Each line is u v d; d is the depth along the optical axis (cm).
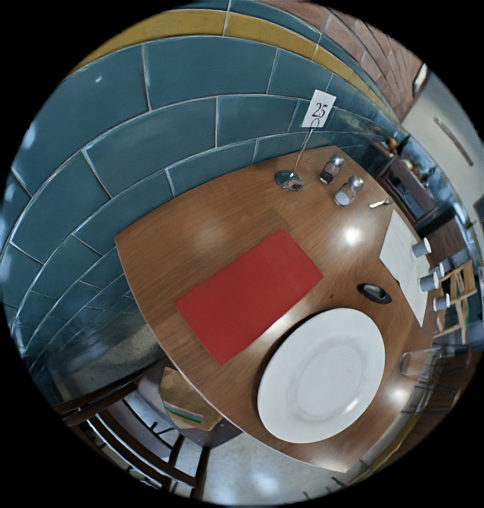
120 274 30.5
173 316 18.6
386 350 19.8
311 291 23.0
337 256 26.4
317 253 26.0
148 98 9.6
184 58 7.0
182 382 34.1
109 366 55.9
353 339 19.4
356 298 23.6
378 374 16.0
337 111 31.1
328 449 9.7
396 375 17.1
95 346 42.9
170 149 18.3
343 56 11.0
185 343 17.4
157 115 12.4
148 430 20.9
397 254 30.3
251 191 29.4
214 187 28.6
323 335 18.8
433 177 95.0
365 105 33.0
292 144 36.2
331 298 23.0
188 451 37.4
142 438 17.3
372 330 19.5
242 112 19.8
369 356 18.0
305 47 9.3
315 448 10.3
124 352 64.3
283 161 35.8
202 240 23.8
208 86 12.6
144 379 31.6
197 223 24.8
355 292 24.0
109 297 32.3
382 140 97.1
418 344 20.4
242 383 16.2
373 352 18.0
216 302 19.6
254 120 22.8
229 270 21.8
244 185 29.8
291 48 9.5
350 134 49.7
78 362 36.1
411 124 80.2
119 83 5.2
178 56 6.3
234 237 24.8
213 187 28.5
